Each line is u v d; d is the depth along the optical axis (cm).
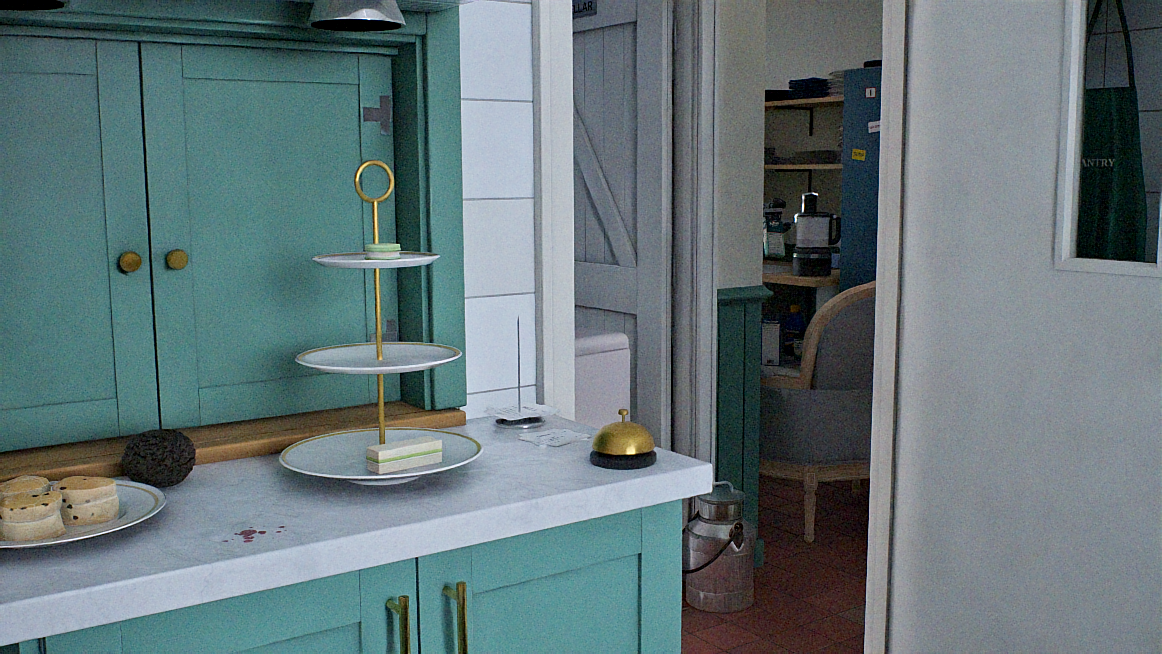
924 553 235.4
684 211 365.9
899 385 244.0
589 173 400.9
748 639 334.0
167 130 153.9
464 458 141.8
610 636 147.8
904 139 237.0
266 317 165.3
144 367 155.7
